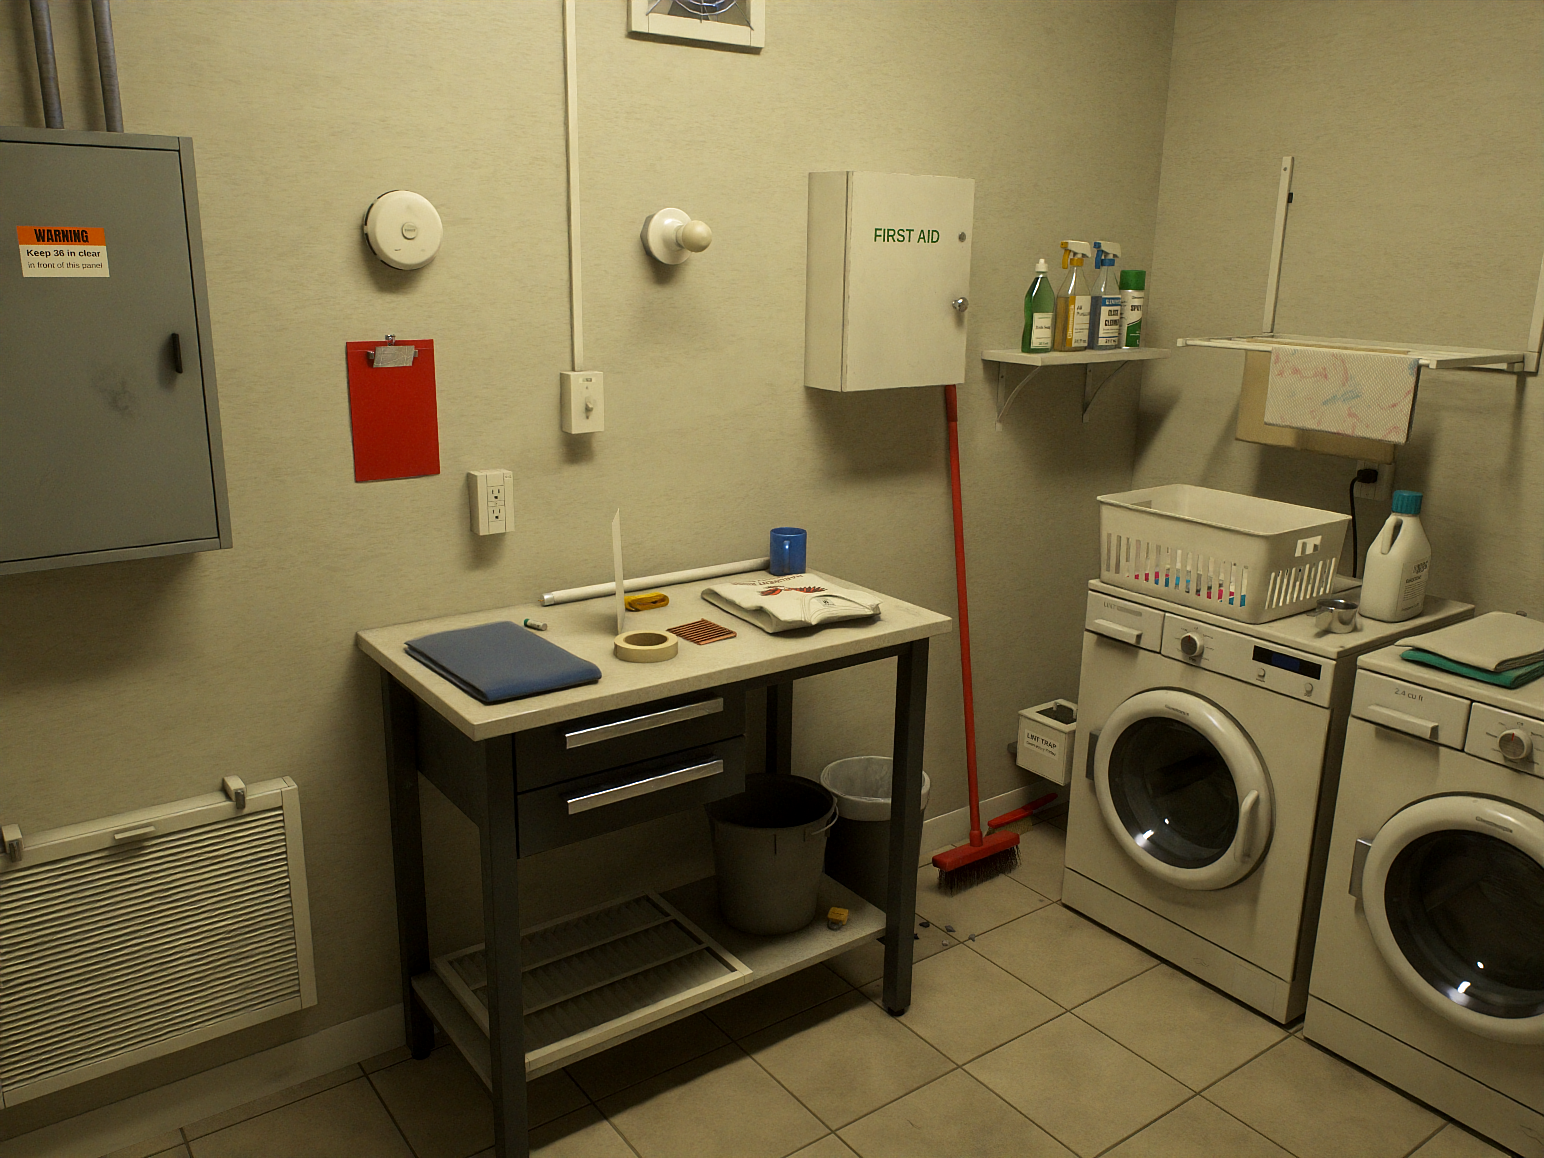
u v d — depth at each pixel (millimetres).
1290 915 2564
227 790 2177
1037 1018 2650
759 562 2741
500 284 2299
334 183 2086
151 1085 2239
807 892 2582
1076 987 2764
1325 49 2924
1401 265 2851
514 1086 2079
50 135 1734
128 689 2068
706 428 2643
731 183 2547
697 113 2465
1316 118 2965
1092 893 3007
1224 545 2560
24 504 1814
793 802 2737
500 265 2291
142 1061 2158
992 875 3252
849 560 2972
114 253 1812
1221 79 3152
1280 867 2568
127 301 1836
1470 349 2739
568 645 2217
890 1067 2483
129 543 1909
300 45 2009
